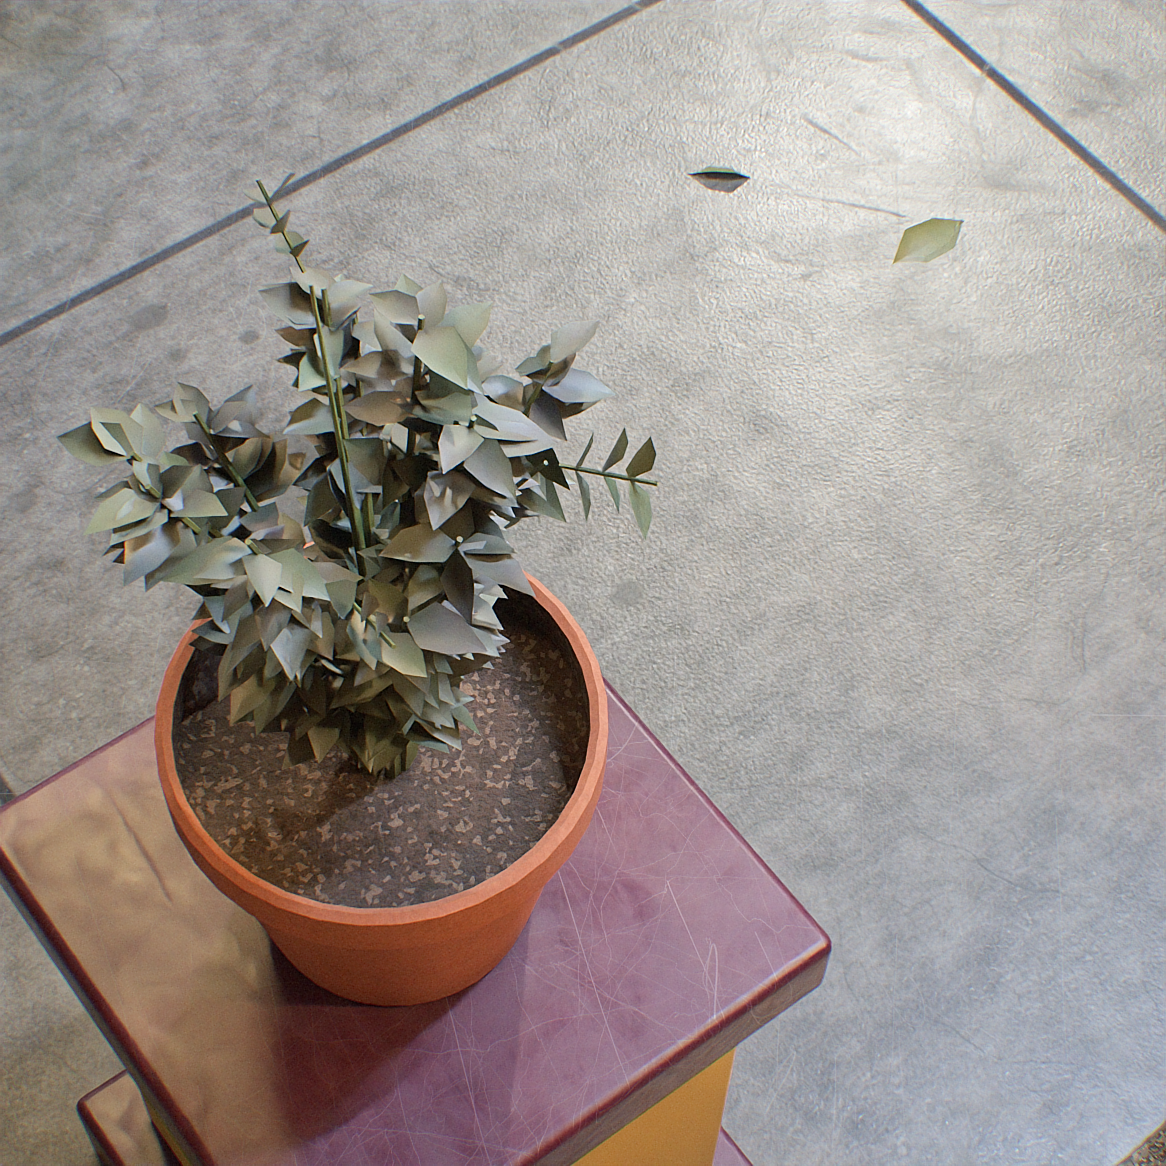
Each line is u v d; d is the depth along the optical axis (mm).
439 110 2452
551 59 2494
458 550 1022
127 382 2258
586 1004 1334
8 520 2172
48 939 1354
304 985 1337
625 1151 1512
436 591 1019
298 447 2222
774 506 2198
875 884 1996
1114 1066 1915
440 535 1009
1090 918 1984
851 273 2348
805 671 2105
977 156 2435
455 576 1015
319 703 1081
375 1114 1298
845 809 2033
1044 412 2263
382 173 2405
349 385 1134
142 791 1399
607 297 2326
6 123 2430
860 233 2376
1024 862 2010
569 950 1351
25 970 1939
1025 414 2261
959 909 1985
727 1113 1887
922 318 2320
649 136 2439
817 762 2057
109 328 2292
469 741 1245
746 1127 1881
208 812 1217
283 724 1091
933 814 2032
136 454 1006
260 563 955
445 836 1215
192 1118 1294
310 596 960
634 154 2426
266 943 1350
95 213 2369
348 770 1234
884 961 1959
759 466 2222
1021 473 2224
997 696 2095
